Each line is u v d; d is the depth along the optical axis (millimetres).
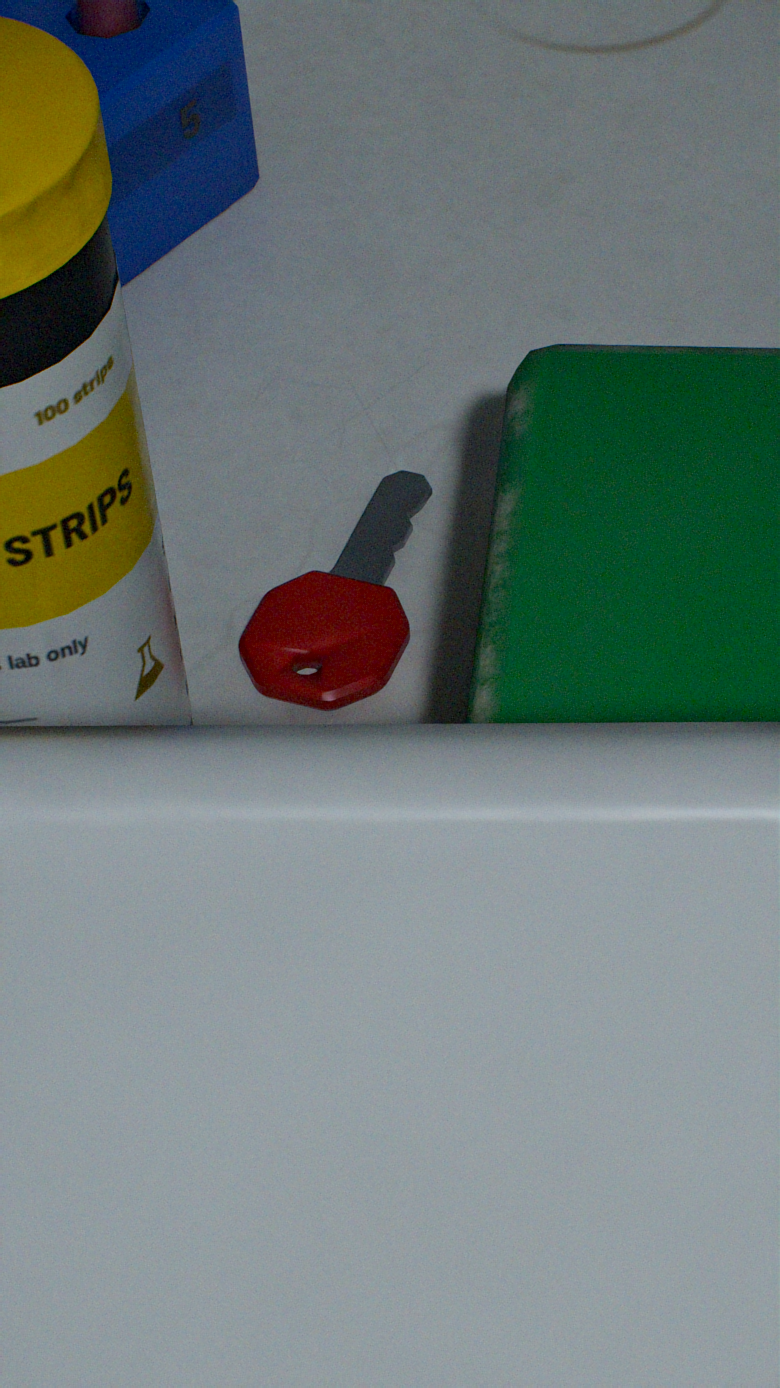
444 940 309
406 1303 340
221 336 574
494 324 572
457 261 584
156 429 559
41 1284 342
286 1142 327
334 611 521
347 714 512
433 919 307
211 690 517
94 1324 345
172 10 572
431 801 301
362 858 303
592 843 300
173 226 587
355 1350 345
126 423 442
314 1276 338
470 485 545
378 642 516
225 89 580
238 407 562
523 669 434
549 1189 328
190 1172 330
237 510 545
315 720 512
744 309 570
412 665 518
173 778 304
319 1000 315
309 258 587
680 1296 337
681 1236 331
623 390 469
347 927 309
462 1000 313
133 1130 327
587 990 312
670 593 441
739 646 434
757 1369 343
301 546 538
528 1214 331
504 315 573
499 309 574
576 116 610
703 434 462
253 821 302
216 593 532
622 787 300
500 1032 316
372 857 303
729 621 437
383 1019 316
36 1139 329
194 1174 330
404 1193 330
